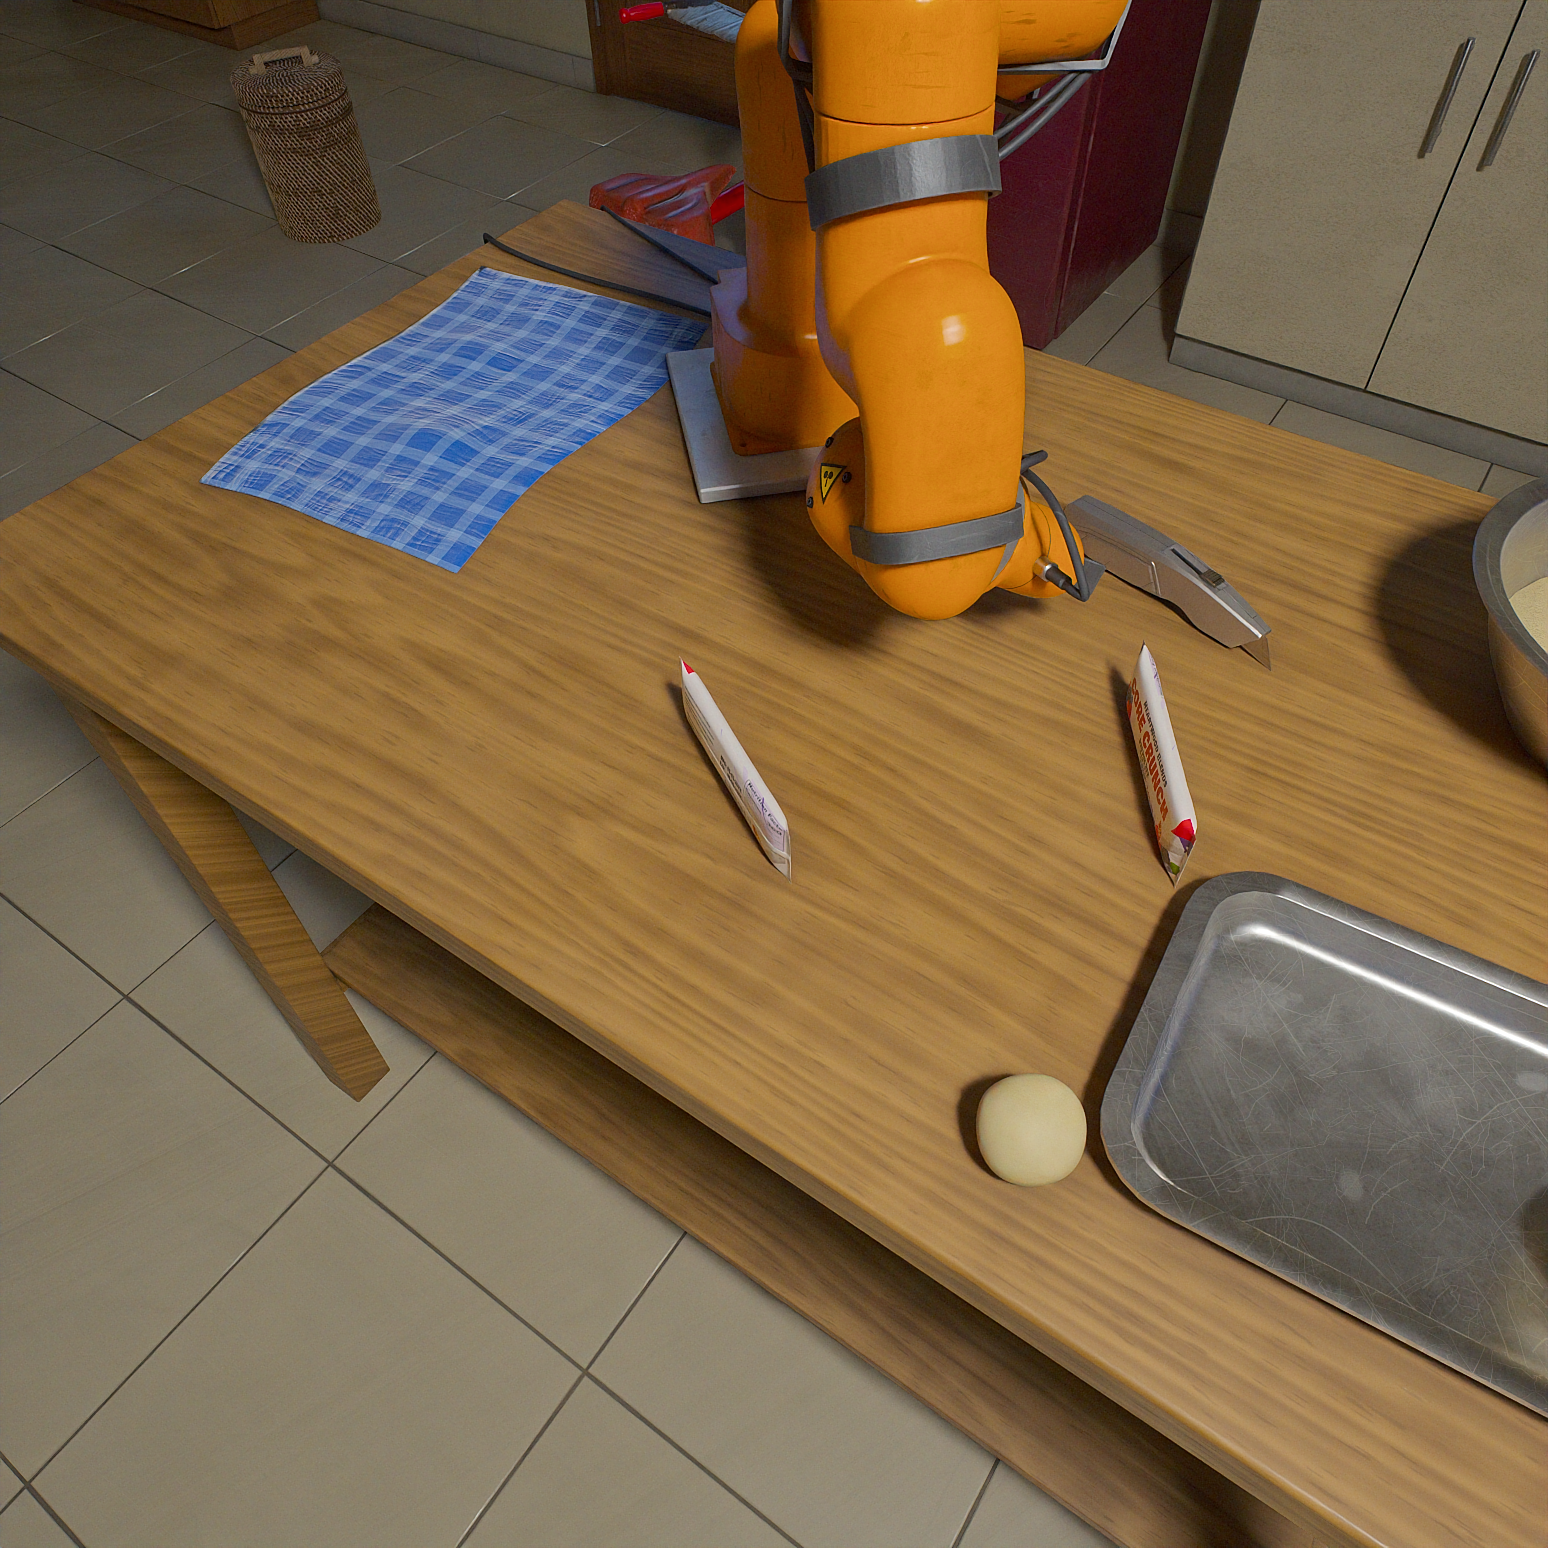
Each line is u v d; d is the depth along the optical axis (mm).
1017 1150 510
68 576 822
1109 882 641
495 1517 1169
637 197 2144
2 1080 1483
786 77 710
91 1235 1355
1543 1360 483
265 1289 1313
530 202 3061
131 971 1582
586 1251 1335
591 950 618
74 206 3090
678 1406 1230
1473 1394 476
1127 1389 485
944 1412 1009
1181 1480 973
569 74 3534
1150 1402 480
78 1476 1198
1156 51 2277
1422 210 2024
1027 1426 1001
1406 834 658
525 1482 1188
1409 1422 470
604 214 1169
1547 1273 505
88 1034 1523
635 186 2209
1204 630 760
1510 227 1966
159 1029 1526
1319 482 868
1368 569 804
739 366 855
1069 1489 971
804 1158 544
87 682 754
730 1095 565
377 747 714
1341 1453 463
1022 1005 593
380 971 1300
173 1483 1193
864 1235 1106
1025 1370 1029
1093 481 874
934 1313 1061
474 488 878
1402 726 711
